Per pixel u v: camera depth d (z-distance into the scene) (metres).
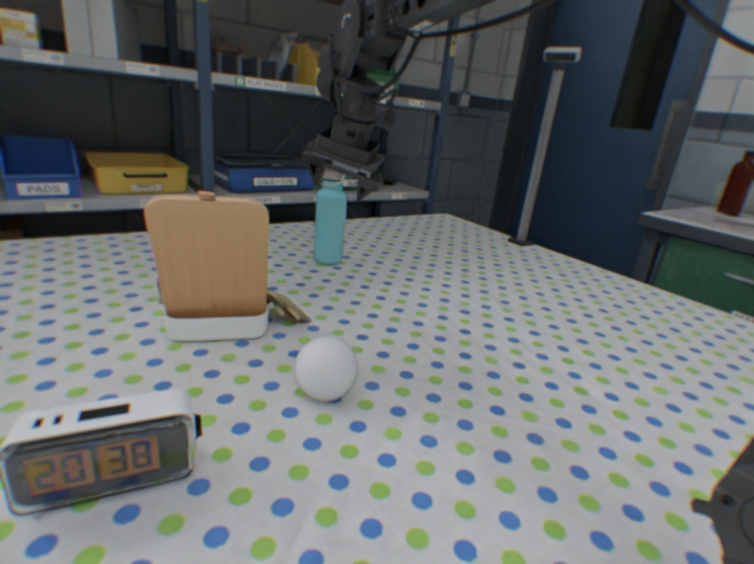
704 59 1.616
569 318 0.873
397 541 0.381
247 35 1.575
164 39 1.437
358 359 0.651
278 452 0.463
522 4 2.206
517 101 2.297
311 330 0.719
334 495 0.420
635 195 2.022
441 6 0.447
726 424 0.592
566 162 2.280
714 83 1.605
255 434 0.485
